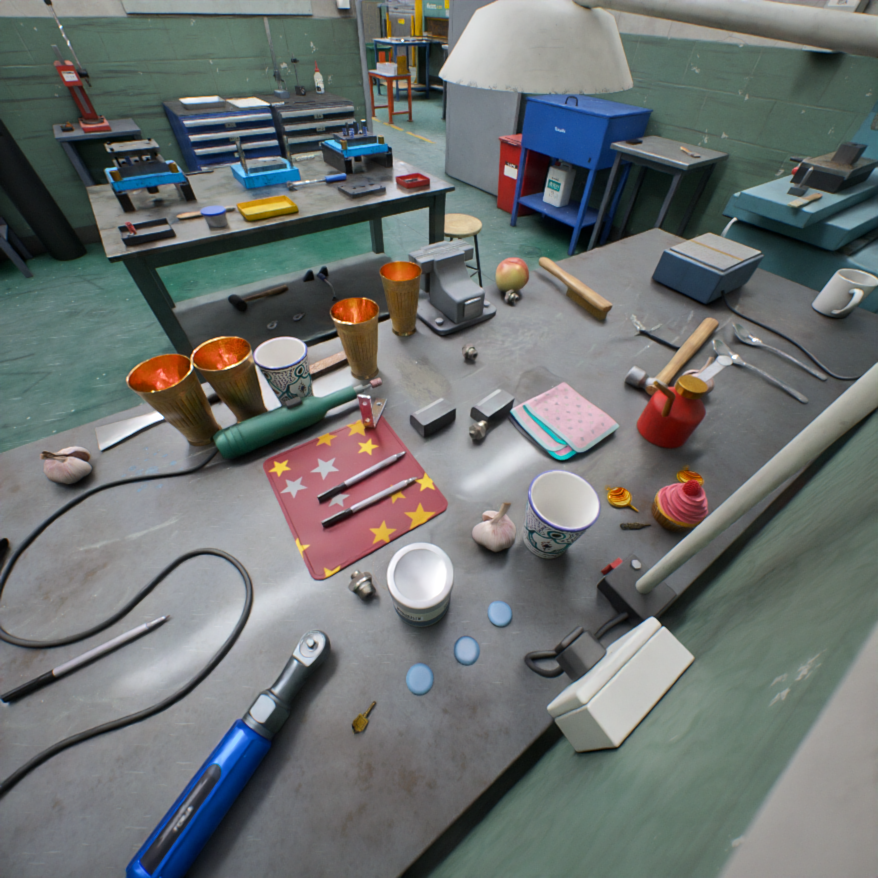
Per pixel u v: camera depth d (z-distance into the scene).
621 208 3.084
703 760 0.148
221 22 2.687
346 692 0.412
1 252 2.775
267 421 0.605
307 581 0.488
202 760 0.373
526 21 0.253
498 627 0.458
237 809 0.351
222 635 0.445
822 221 1.337
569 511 0.512
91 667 0.421
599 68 0.262
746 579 0.363
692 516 0.516
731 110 2.313
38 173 2.643
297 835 0.341
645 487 0.595
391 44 6.768
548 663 0.434
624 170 2.837
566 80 0.258
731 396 0.738
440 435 0.655
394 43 6.676
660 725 0.214
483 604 0.475
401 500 0.566
